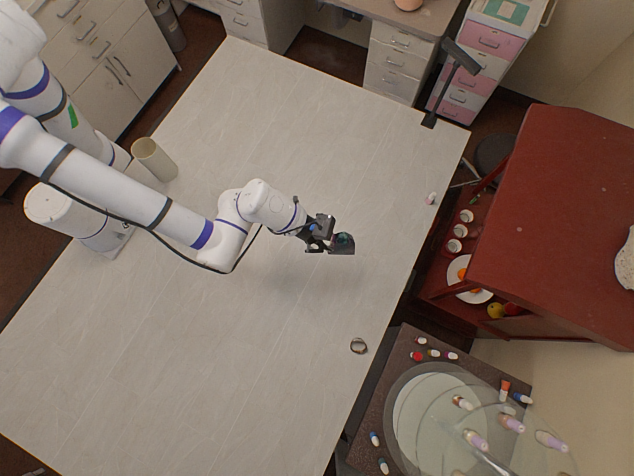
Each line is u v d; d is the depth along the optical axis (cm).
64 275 123.6
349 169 135.6
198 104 146.1
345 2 162.3
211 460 105.0
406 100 204.2
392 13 159.8
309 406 109.4
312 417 108.4
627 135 101.4
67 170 61.2
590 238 91.7
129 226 126.2
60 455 105.9
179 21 260.5
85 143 89.3
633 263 79.9
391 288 120.8
